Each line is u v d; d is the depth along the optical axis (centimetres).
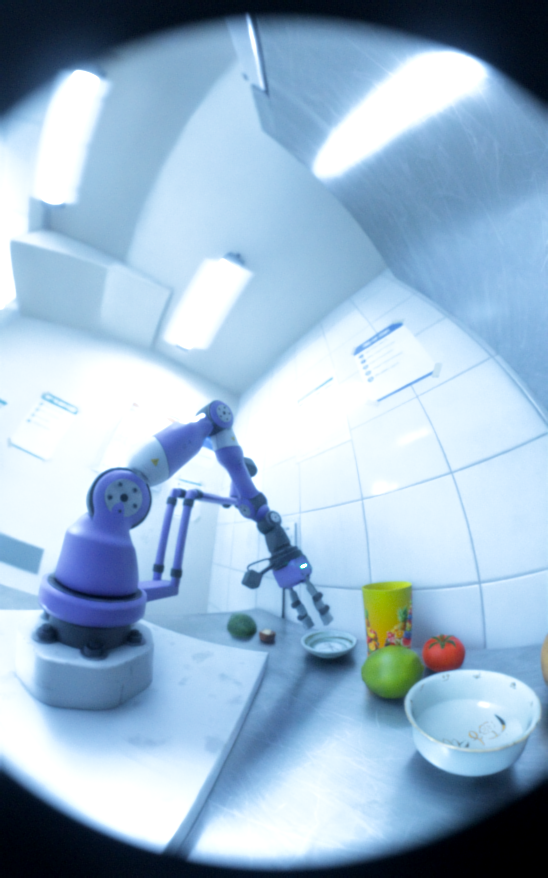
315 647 22.4
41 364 52.5
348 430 51.5
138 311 75.8
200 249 59.1
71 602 8.2
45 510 42.2
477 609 15.4
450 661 10.2
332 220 49.2
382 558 31.5
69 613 7.6
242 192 40.3
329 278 71.4
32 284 36.3
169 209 41.8
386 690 9.2
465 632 14.8
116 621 10.1
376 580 30.2
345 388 58.7
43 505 42.2
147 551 64.7
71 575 9.9
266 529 36.0
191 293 76.8
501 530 17.9
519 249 6.7
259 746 5.1
